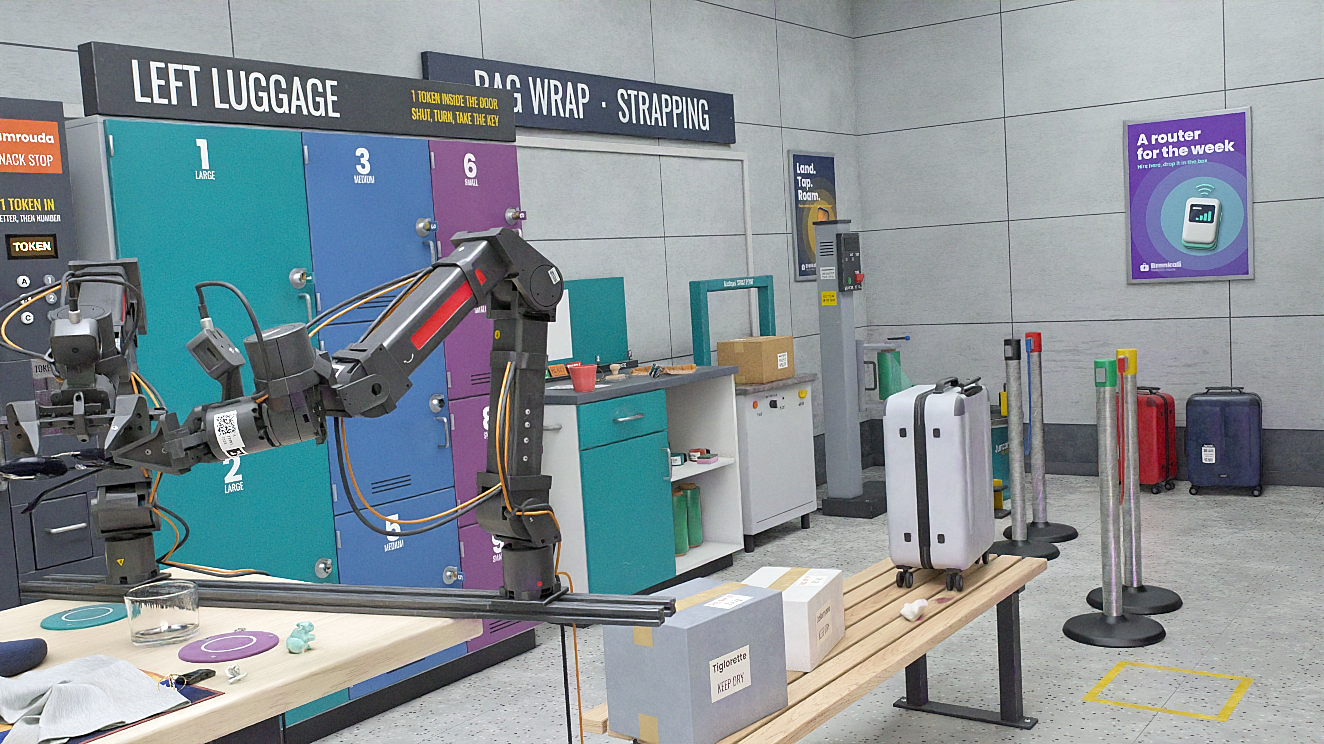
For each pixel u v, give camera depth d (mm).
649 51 6049
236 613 1582
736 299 6688
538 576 1461
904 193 7695
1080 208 7083
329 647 1408
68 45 3699
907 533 3320
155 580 1690
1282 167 6462
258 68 3497
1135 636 4161
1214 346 6746
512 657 4447
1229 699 3633
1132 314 6978
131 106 3187
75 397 1336
